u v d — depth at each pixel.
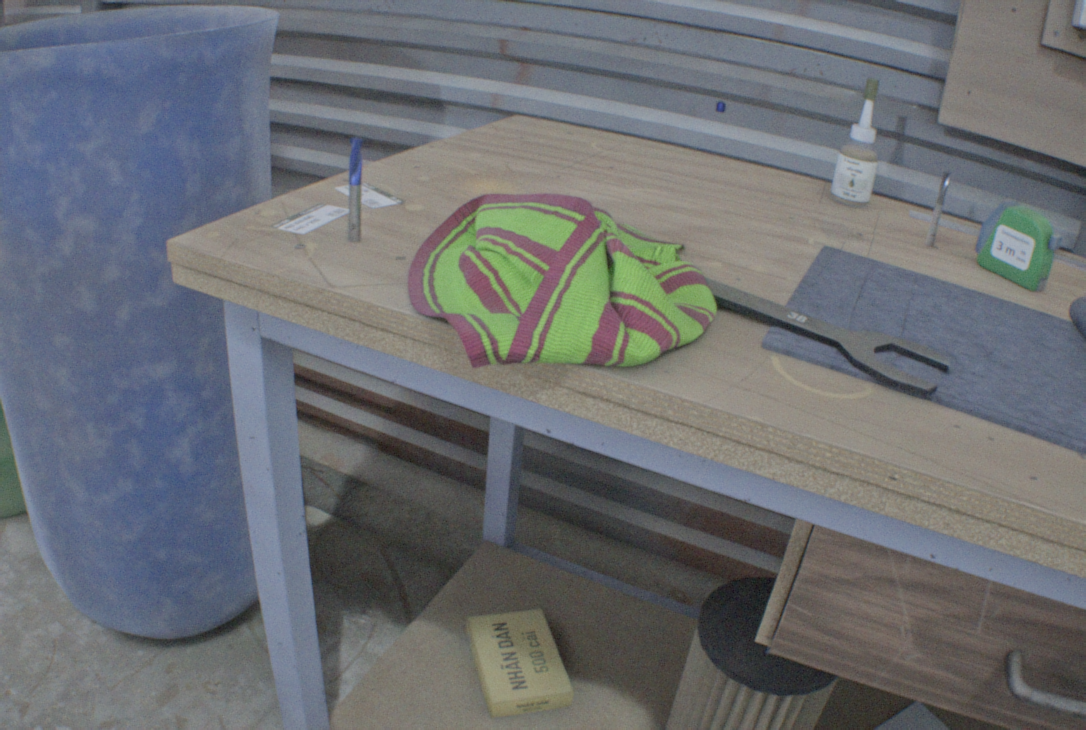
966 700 0.524
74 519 1.075
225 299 0.607
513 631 1.127
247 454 0.717
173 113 0.874
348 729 0.984
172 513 1.087
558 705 1.047
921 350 0.531
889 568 0.513
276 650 0.841
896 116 0.976
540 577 1.272
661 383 0.479
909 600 0.515
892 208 0.887
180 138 0.896
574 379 0.496
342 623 1.401
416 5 1.139
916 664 0.532
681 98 1.117
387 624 1.413
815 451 0.445
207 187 0.956
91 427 0.994
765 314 0.556
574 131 1.033
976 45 0.829
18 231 0.871
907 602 0.516
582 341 0.475
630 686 1.092
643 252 0.601
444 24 1.214
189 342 1.007
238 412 0.699
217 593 1.196
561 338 0.478
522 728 1.016
